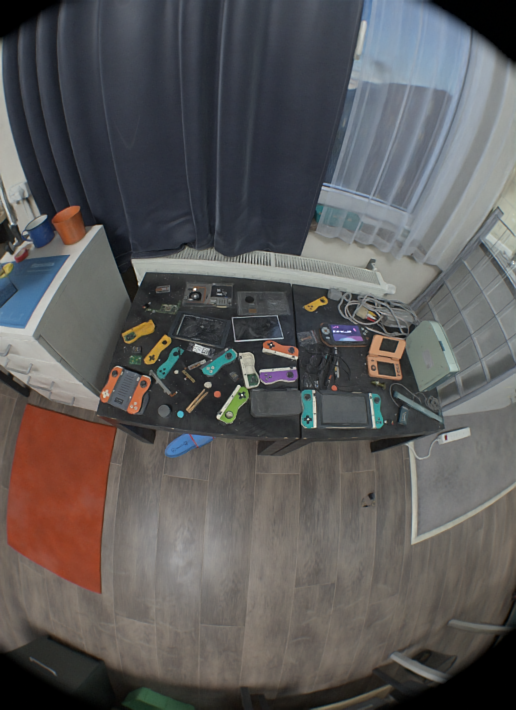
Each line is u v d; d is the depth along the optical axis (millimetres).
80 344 593
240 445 983
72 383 621
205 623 525
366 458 975
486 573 447
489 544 586
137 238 750
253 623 539
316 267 863
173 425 575
